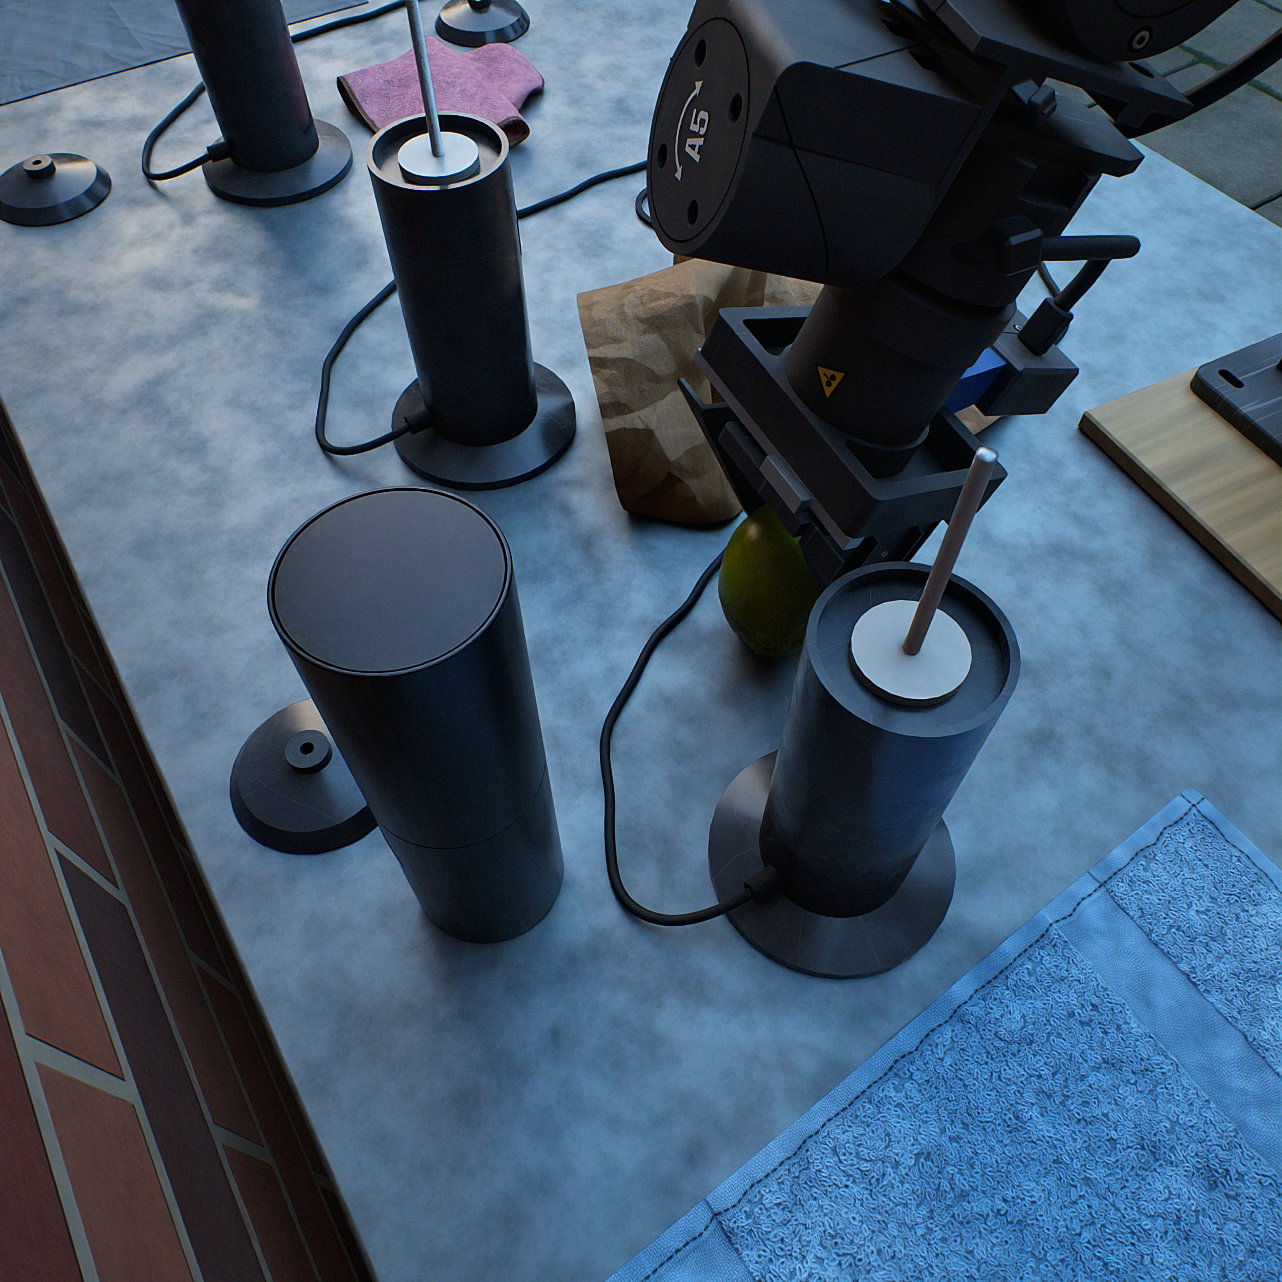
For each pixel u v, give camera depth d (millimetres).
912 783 294
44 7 820
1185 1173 348
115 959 398
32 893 348
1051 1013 378
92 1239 261
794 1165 349
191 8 590
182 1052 420
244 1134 445
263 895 407
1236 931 395
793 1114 362
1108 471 537
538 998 385
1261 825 425
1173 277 629
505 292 465
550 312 609
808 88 237
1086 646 475
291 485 531
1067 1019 377
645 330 487
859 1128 356
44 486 530
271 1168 459
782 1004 384
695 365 486
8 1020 280
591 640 476
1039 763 441
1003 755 443
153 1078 369
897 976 390
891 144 255
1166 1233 338
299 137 664
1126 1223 340
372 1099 365
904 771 288
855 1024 380
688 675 466
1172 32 259
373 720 250
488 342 478
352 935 398
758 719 453
